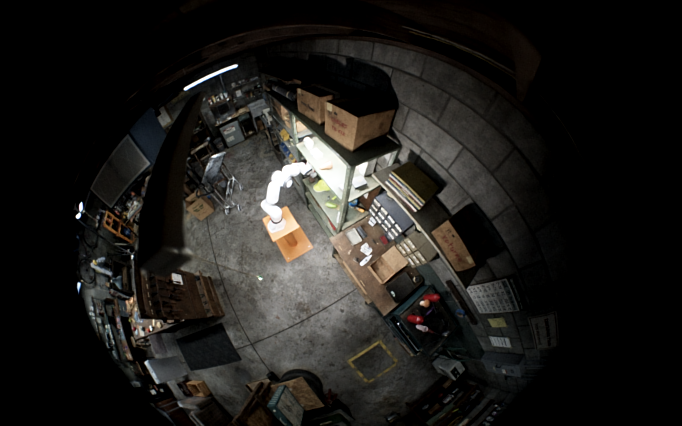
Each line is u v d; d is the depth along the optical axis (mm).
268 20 180
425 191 815
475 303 843
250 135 3817
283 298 2051
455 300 1091
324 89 921
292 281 2187
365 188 1291
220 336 1591
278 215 1422
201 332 1539
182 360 1076
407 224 1203
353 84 986
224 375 1205
